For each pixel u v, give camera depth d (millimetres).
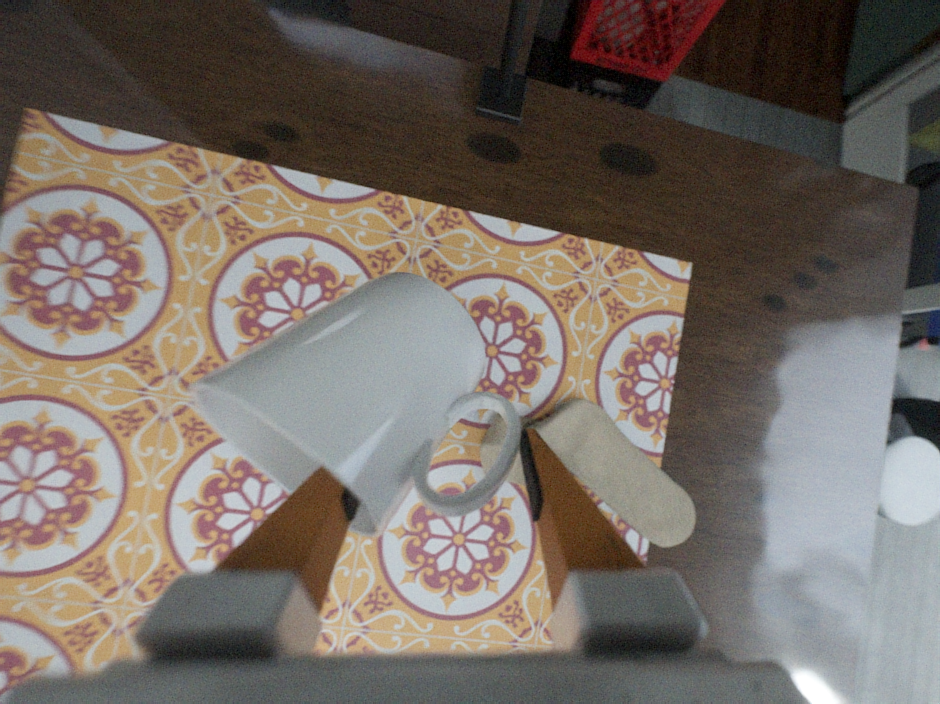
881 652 1343
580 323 398
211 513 349
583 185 402
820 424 433
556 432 380
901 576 1360
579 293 398
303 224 364
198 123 355
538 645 385
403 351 110
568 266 397
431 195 382
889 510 862
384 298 123
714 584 412
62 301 337
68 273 338
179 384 347
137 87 349
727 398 419
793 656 422
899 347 1304
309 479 90
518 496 385
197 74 356
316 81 370
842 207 443
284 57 366
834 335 438
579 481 394
